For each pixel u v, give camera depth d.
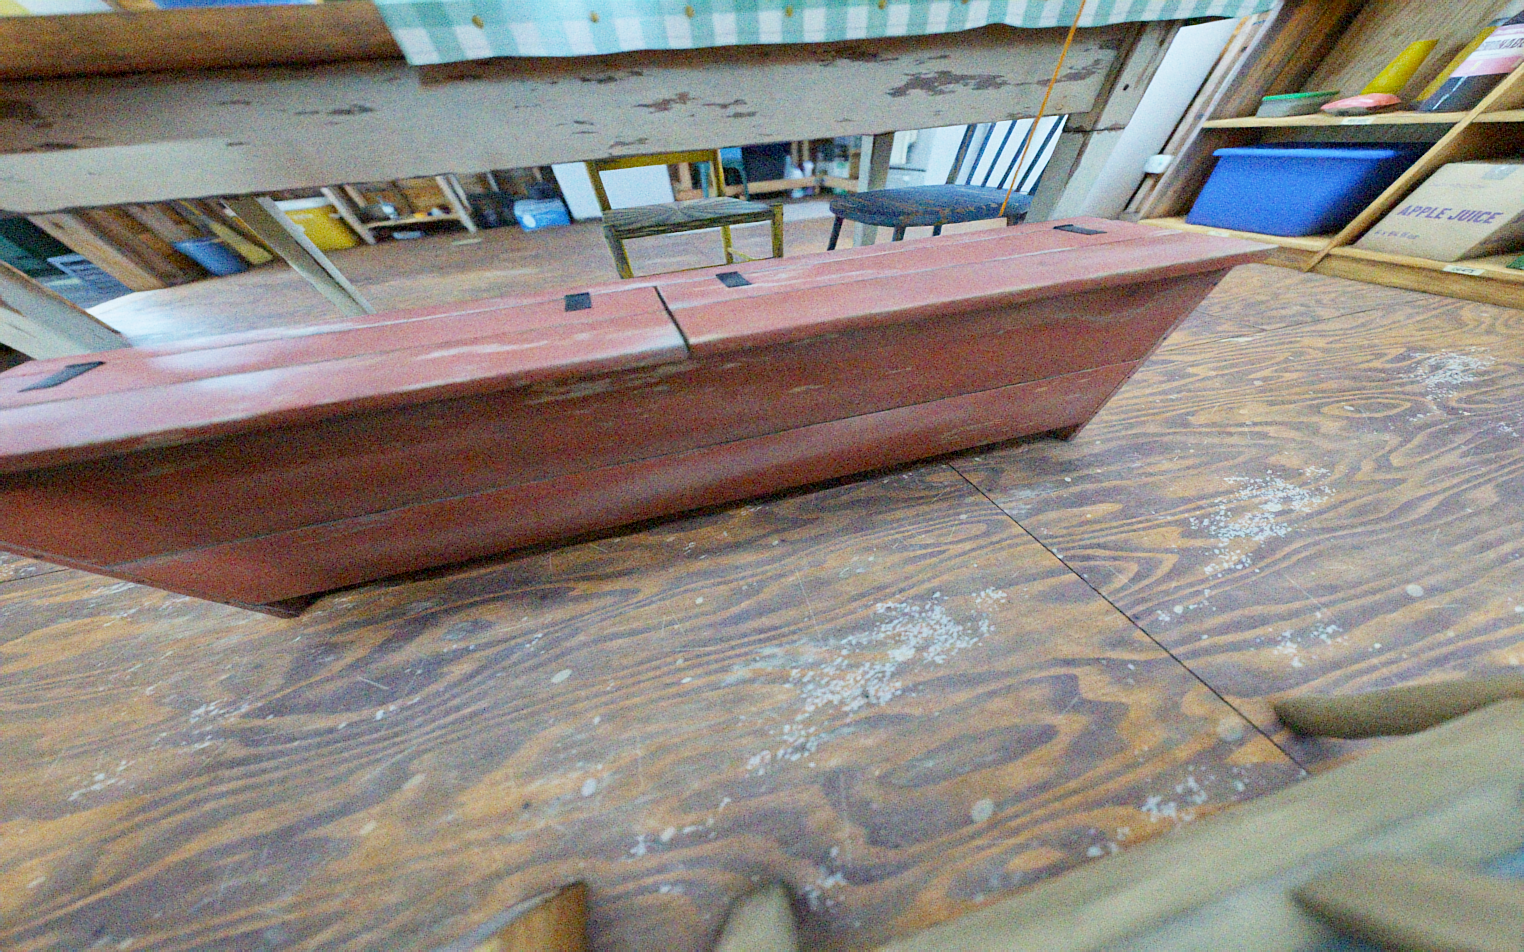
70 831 0.453
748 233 2.682
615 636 0.586
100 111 0.398
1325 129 1.548
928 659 0.531
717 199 1.183
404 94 0.438
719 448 0.571
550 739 0.490
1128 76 0.585
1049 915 0.220
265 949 0.375
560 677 0.546
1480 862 0.197
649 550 0.702
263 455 0.399
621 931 0.368
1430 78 1.331
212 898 0.403
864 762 0.452
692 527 0.736
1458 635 0.510
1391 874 0.183
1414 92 1.364
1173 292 0.546
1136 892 0.216
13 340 0.510
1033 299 0.463
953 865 0.386
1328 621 0.534
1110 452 0.813
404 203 3.564
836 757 0.457
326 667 0.580
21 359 1.722
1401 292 1.293
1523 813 0.208
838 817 0.418
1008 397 0.652
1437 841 0.203
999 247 0.572
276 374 0.401
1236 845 0.230
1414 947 0.154
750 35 0.430
